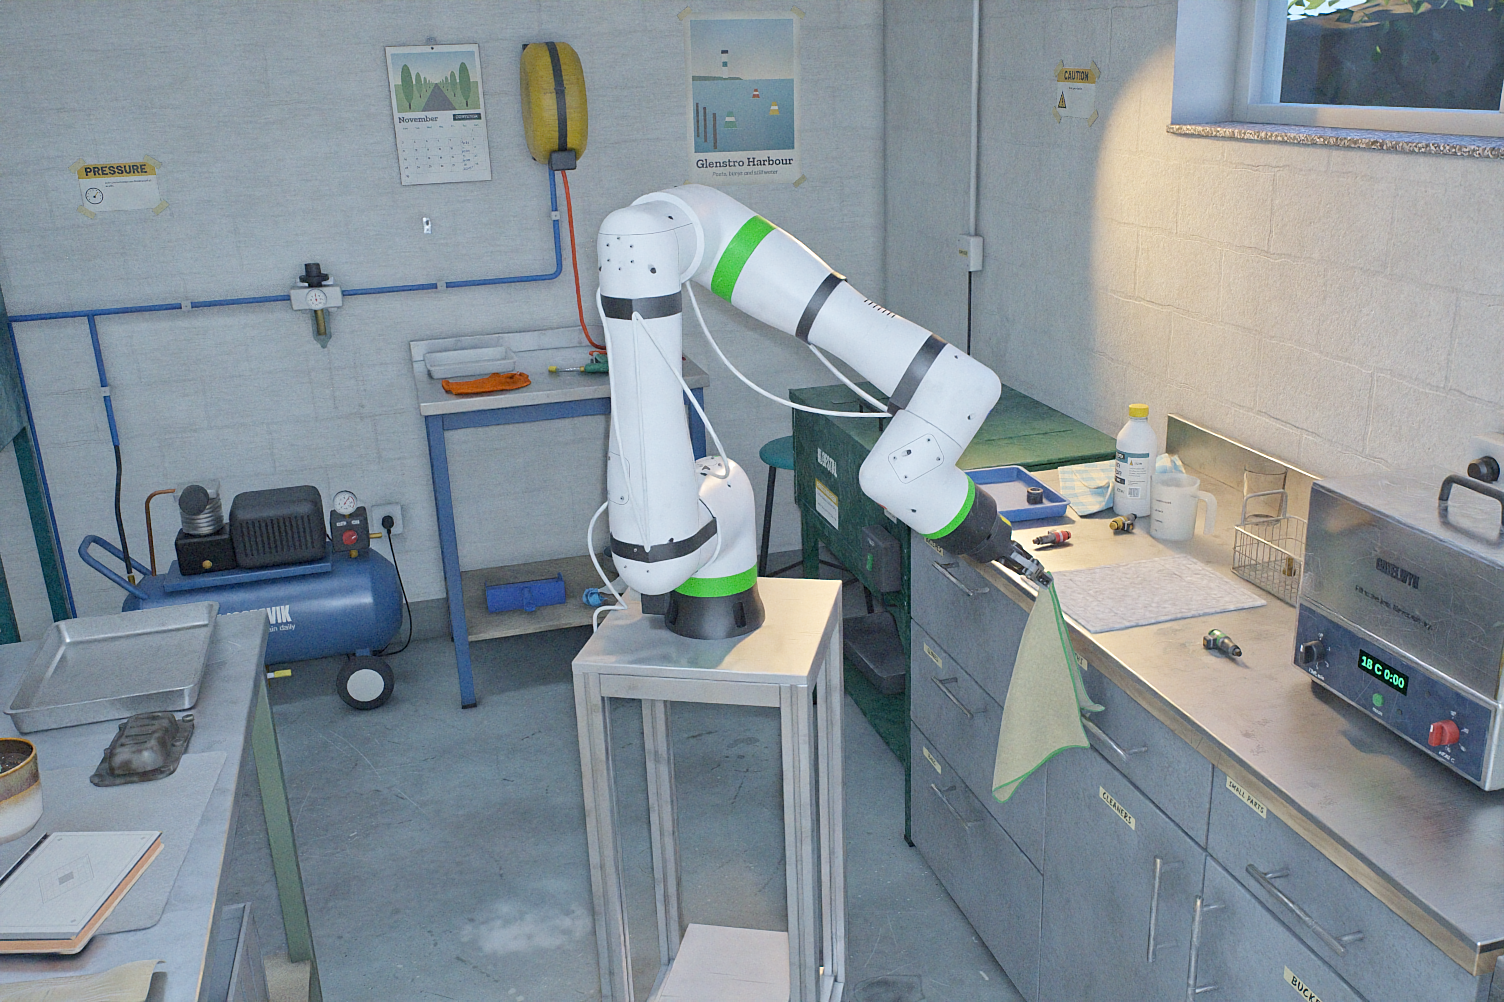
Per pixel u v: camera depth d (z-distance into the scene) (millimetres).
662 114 3940
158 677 1971
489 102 3797
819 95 4052
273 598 3677
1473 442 1942
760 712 3674
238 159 3663
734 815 3182
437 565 4172
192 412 3831
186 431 3843
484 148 3822
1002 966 2474
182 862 1509
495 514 4173
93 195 3591
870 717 3195
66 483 3796
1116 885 2001
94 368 3724
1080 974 2158
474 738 3593
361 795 3332
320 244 3788
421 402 3458
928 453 1736
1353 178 2177
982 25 3400
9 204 3543
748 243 1779
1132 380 2912
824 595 2118
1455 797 1508
